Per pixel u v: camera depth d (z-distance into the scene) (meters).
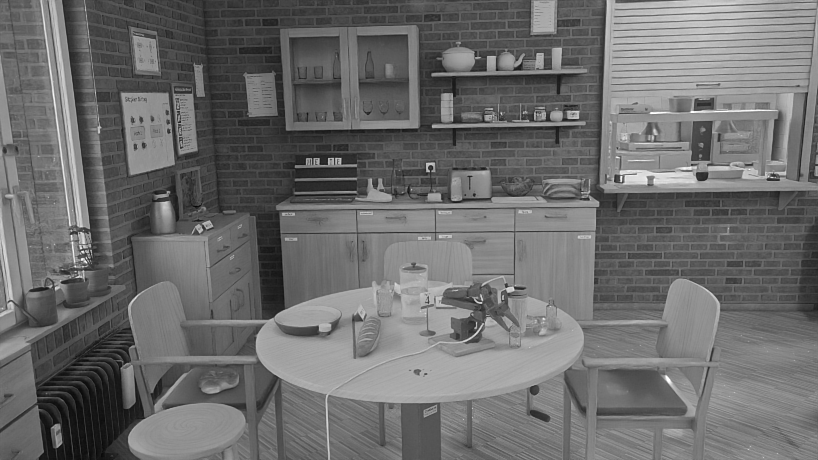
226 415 2.098
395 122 4.552
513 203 4.399
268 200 5.012
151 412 2.456
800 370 3.884
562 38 4.659
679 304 2.627
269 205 5.020
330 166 4.819
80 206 3.354
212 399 2.518
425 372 2.134
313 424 3.348
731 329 4.559
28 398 2.232
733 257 4.878
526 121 4.603
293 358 2.273
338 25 4.737
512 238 4.465
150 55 3.917
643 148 7.709
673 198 4.825
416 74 4.482
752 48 4.564
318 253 4.570
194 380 2.693
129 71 3.680
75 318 3.141
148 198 3.884
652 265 4.929
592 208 4.393
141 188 3.803
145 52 3.855
